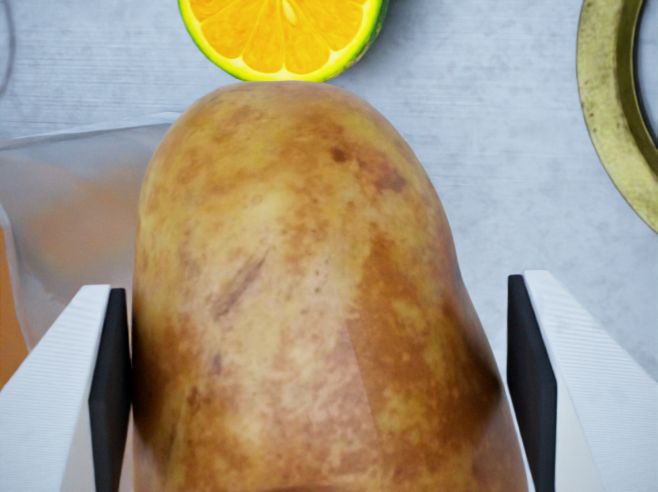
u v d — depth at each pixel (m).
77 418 0.197
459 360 0.228
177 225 0.226
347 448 0.214
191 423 0.218
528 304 0.228
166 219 0.229
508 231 0.510
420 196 0.232
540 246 0.508
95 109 0.539
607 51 0.490
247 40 0.490
